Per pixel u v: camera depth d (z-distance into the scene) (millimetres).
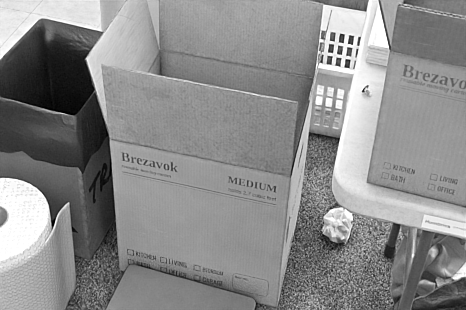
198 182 1779
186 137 1705
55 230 1742
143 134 1733
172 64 2090
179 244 1913
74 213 1964
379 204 1159
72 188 1914
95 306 1936
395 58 1042
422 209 1145
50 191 1947
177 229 1885
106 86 1669
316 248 2128
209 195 1794
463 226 1140
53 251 1746
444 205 1148
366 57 1446
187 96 1627
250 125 1634
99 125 1896
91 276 2011
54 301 1816
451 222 1142
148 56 1997
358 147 1244
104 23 2591
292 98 2056
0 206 1747
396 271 1712
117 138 1763
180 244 1912
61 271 1840
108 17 2553
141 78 1628
